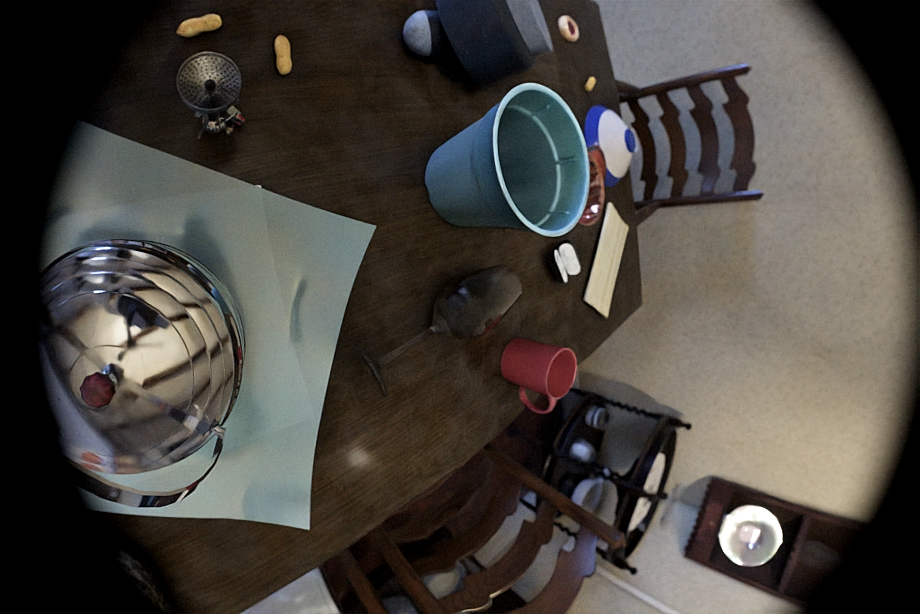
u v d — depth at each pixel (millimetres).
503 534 1665
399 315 405
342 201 343
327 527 355
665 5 892
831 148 703
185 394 150
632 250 827
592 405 1689
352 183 348
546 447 1502
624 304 820
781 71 728
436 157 386
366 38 331
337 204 340
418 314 423
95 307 116
